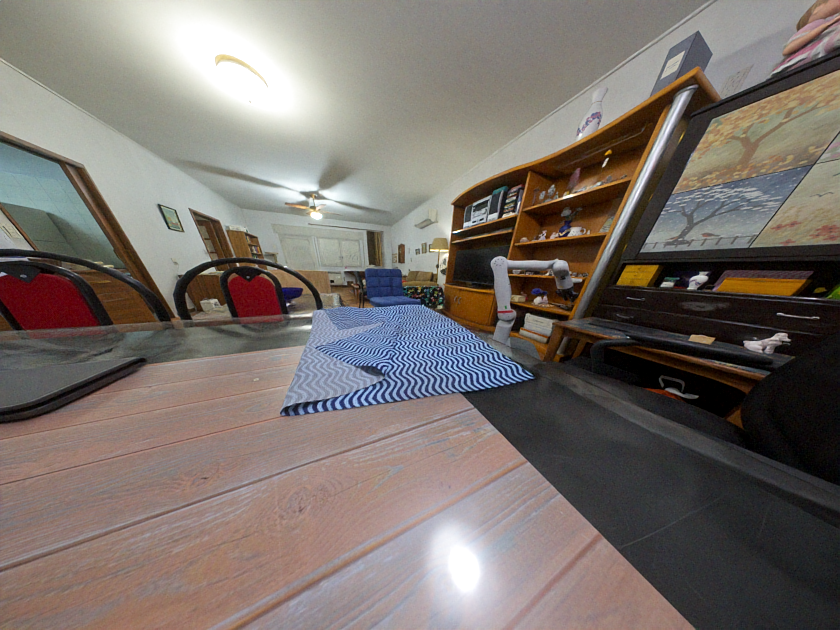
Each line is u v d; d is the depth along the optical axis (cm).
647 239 105.7
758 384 43.2
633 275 113.8
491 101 160.1
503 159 221.7
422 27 112.2
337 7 104.5
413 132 199.1
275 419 16.8
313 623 7.3
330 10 105.8
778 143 72.4
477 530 10.0
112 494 11.1
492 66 132.6
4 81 136.9
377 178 304.3
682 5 100.2
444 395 20.6
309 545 9.3
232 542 9.3
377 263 677.1
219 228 383.6
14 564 8.5
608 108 138.0
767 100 73.1
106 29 117.2
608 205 143.0
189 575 8.3
